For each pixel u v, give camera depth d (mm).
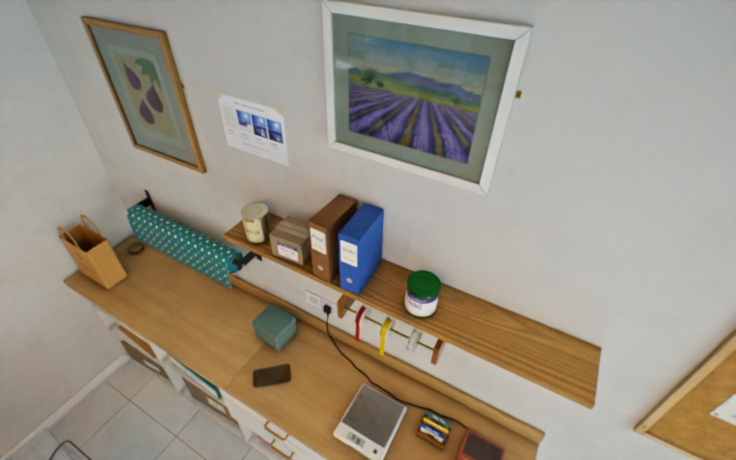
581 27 755
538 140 915
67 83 1904
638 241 928
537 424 1517
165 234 1912
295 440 1694
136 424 2470
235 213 1784
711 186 792
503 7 802
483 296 1284
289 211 1566
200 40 1289
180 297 2107
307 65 1129
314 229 1220
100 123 1960
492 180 1034
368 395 1657
